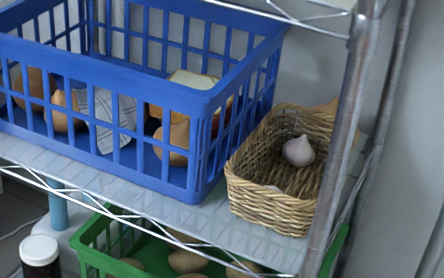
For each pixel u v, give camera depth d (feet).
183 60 3.656
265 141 3.110
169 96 2.641
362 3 1.820
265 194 2.650
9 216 5.239
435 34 3.025
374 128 3.378
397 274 3.980
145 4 3.584
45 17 4.385
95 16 3.992
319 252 2.447
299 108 3.191
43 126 3.385
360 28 1.856
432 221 3.628
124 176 3.063
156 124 3.424
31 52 2.922
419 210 3.641
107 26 3.809
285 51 3.570
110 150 3.204
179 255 4.098
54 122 3.260
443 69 3.102
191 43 3.880
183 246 2.880
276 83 3.719
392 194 3.690
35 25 3.459
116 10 4.036
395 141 3.493
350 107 2.035
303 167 3.174
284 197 2.611
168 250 4.358
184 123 3.044
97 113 3.232
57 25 4.369
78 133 3.338
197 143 2.707
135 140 3.298
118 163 3.036
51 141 3.205
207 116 2.627
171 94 2.629
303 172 3.154
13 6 3.240
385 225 3.834
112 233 4.202
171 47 3.975
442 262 3.736
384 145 3.547
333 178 2.221
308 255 2.478
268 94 3.476
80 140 3.286
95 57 3.982
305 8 3.356
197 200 2.921
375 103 3.437
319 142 3.218
